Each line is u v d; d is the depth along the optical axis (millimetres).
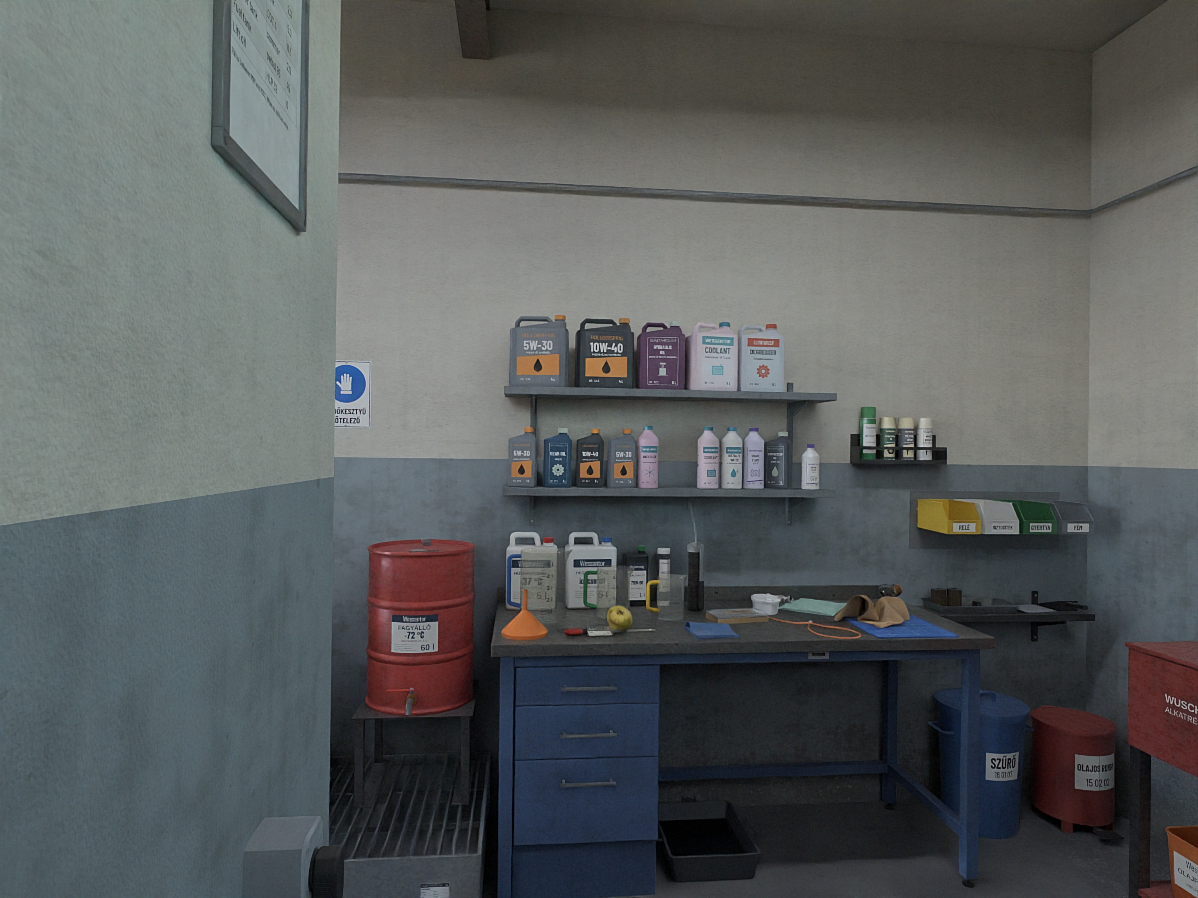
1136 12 3104
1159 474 3030
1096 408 3366
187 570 574
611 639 2524
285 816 828
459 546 2936
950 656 2643
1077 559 3405
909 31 3265
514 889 2531
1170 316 2989
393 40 3089
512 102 3140
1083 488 3409
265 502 749
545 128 3154
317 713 956
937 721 3166
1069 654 3400
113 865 474
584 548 2998
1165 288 3014
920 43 3331
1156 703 2277
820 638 2574
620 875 2569
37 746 397
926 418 3252
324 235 959
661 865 2766
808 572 3271
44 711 402
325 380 973
